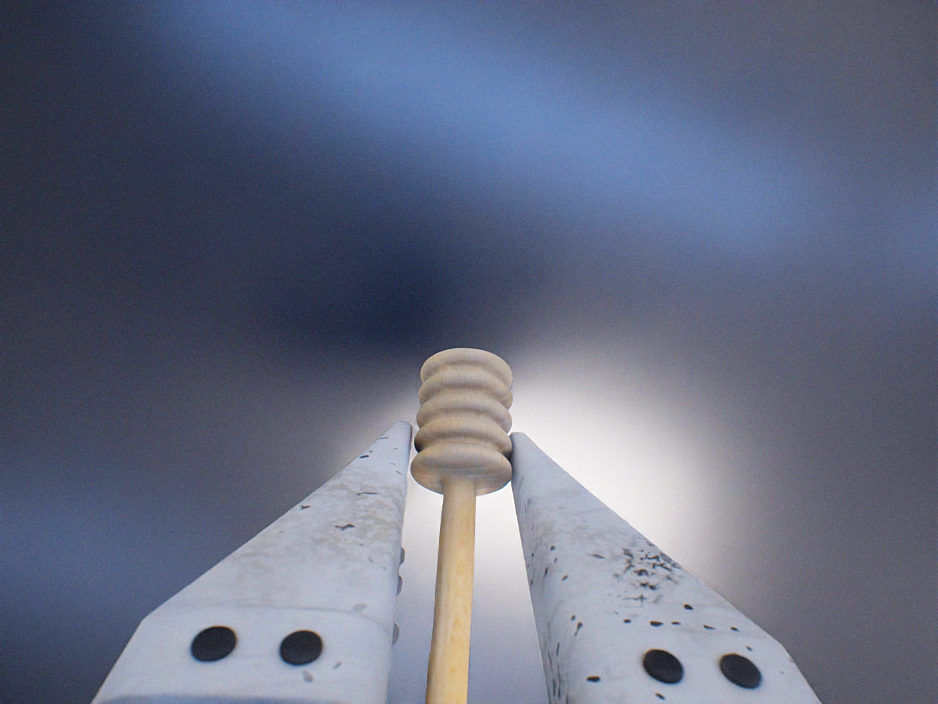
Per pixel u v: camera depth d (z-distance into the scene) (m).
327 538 0.088
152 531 0.176
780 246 0.185
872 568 0.202
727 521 0.195
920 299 0.192
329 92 0.165
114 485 0.173
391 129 0.168
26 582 0.174
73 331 0.167
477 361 0.129
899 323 0.192
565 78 0.171
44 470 0.171
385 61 0.166
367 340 0.175
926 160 0.186
